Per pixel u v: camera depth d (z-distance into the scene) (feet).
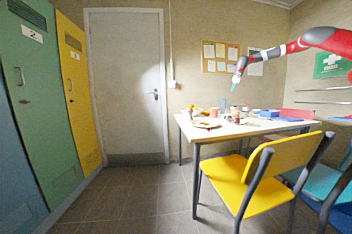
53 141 1.965
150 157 4.081
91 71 3.238
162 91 3.697
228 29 3.677
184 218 2.006
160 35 3.365
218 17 3.549
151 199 2.497
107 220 1.930
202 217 2.007
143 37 3.338
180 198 2.520
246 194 0.871
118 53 3.310
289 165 0.996
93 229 1.744
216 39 3.682
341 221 1.582
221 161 2.131
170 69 3.647
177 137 4.091
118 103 3.587
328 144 0.900
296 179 1.411
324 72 2.927
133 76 3.515
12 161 1.301
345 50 1.261
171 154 4.178
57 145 2.046
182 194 2.646
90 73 3.236
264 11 3.747
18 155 1.377
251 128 1.748
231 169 1.839
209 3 3.418
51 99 1.974
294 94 4.118
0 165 1.176
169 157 4.189
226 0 3.476
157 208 2.250
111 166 3.892
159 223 1.914
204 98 3.990
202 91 3.935
